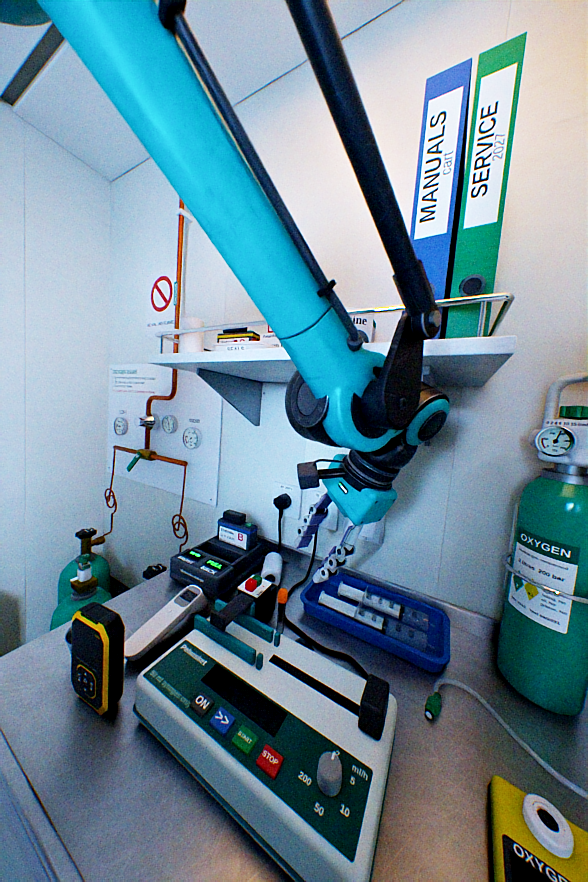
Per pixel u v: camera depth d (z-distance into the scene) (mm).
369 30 575
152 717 309
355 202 600
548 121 444
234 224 148
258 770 248
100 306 1069
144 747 306
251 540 654
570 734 353
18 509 923
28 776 276
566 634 359
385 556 593
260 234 154
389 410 195
